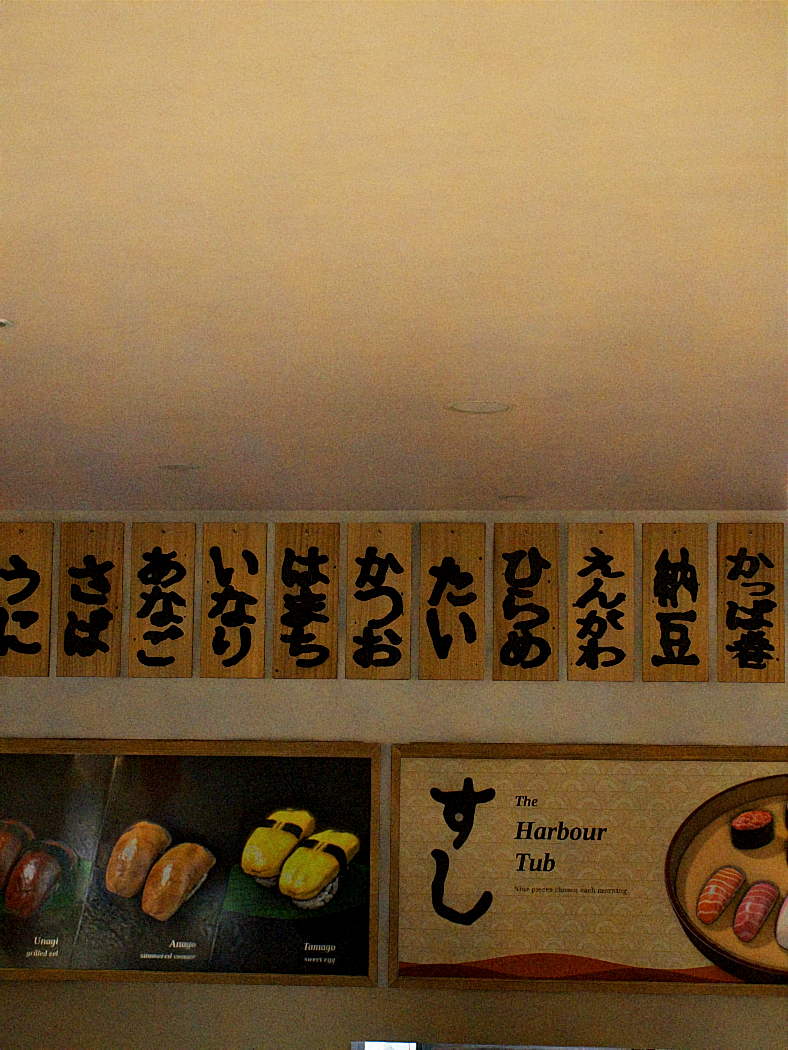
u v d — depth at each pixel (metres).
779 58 2.626
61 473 6.012
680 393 4.737
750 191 3.189
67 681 6.702
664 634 6.516
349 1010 6.503
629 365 4.447
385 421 5.131
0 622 6.725
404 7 2.476
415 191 3.214
